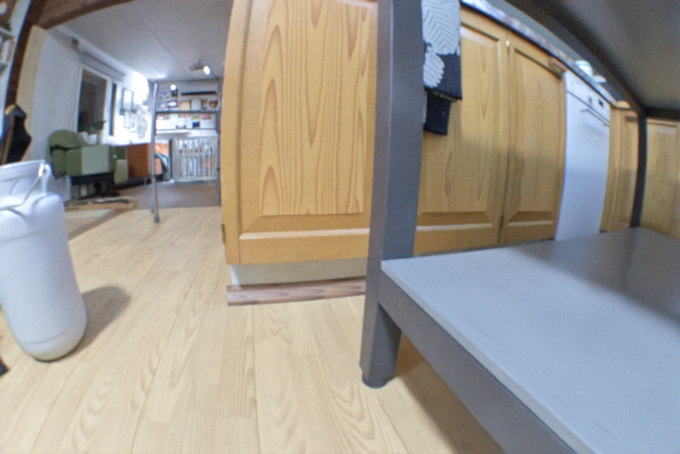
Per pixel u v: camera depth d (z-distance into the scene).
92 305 0.511
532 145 0.762
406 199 0.331
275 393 0.381
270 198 0.570
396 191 0.325
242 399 0.358
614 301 0.201
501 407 0.139
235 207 0.552
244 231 0.578
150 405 0.297
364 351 0.407
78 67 2.025
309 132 0.560
